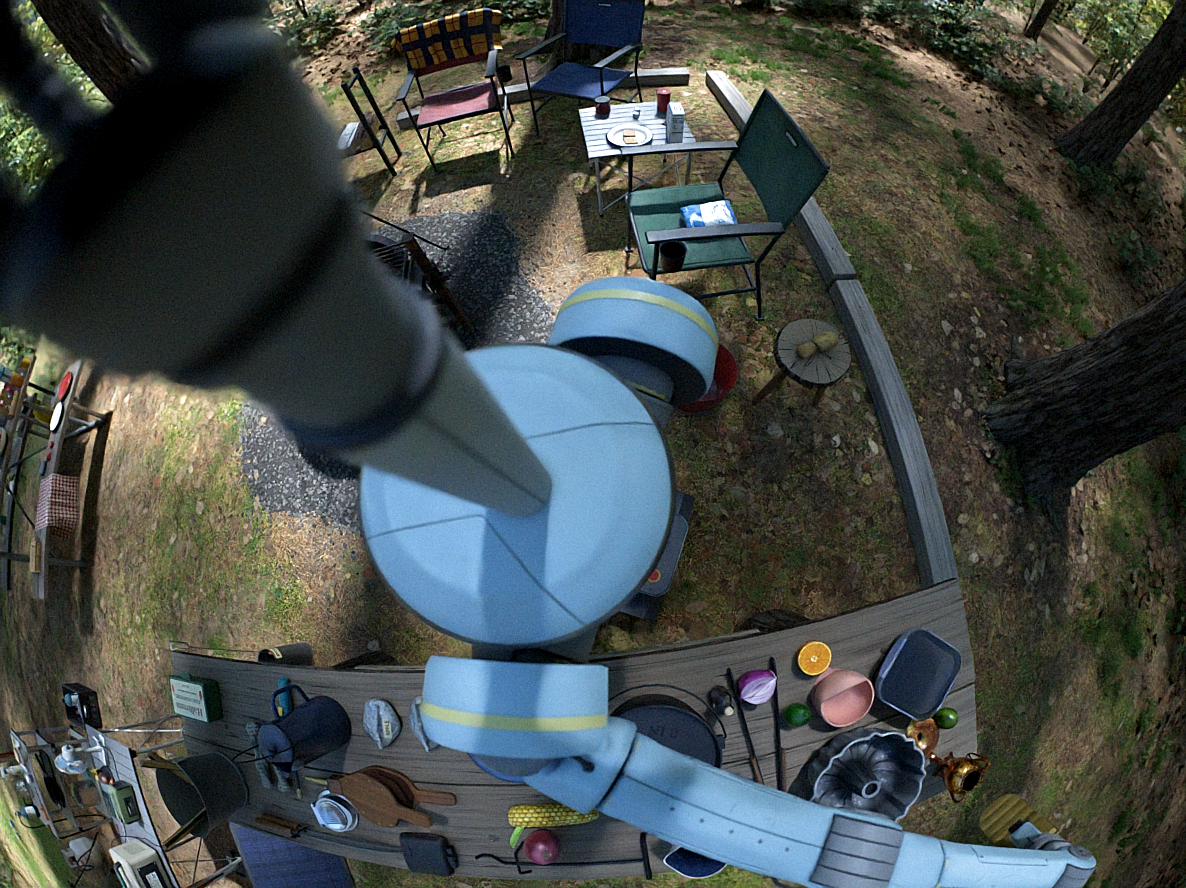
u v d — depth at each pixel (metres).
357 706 0.712
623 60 2.709
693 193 1.574
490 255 2.024
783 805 0.293
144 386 1.973
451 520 0.311
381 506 0.320
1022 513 1.475
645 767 0.318
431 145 2.429
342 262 0.053
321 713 0.648
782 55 2.772
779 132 1.177
